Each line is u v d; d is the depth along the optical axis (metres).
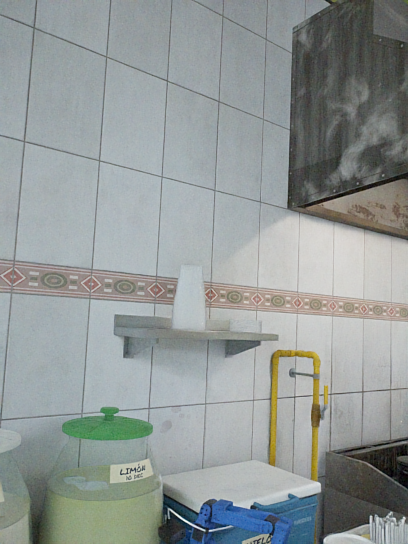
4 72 1.185
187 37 1.532
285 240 1.754
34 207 1.213
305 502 1.287
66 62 1.284
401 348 2.171
